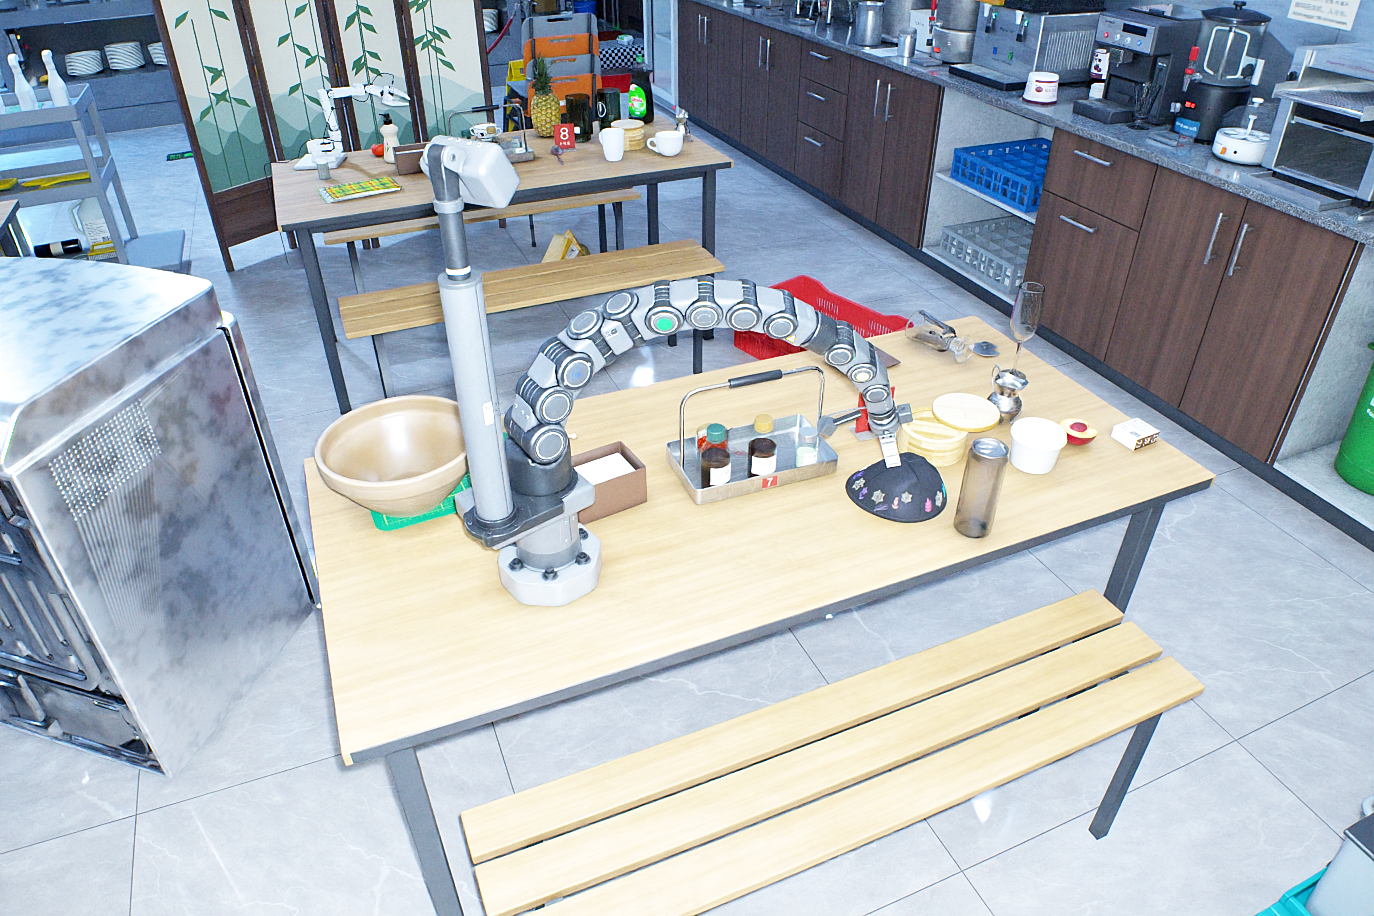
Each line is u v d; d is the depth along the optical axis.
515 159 3.314
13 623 1.791
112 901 1.764
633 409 1.894
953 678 1.686
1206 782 1.985
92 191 3.831
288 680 2.256
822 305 3.752
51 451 1.557
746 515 1.599
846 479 1.686
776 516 1.597
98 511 1.676
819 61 4.704
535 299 3.072
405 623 1.384
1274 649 2.312
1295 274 2.587
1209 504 2.825
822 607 1.412
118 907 1.754
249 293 4.195
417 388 3.451
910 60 4.094
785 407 1.897
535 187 3.089
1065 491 1.650
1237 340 2.820
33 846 1.860
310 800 1.969
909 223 4.310
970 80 3.784
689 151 3.427
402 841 1.889
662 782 1.506
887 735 1.581
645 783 1.504
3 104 3.630
